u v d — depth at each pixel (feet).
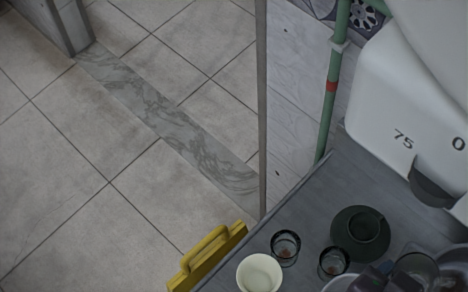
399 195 3.441
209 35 8.151
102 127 7.420
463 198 0.910
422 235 3.354
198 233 6.577
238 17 8.309
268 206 5.886
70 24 7.617
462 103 0.701
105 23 8.410
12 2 8.702
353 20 2.774
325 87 3.429
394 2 0.758
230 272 3.309
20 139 7.396
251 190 6.823
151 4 8.559
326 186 3.567
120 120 7.462
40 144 7.336
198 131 7.298
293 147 4.397
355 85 0.946
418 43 0.731
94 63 7.997
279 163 4.841
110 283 6.302
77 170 7.099
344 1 2.568
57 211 6.810
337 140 3.575
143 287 6.263
